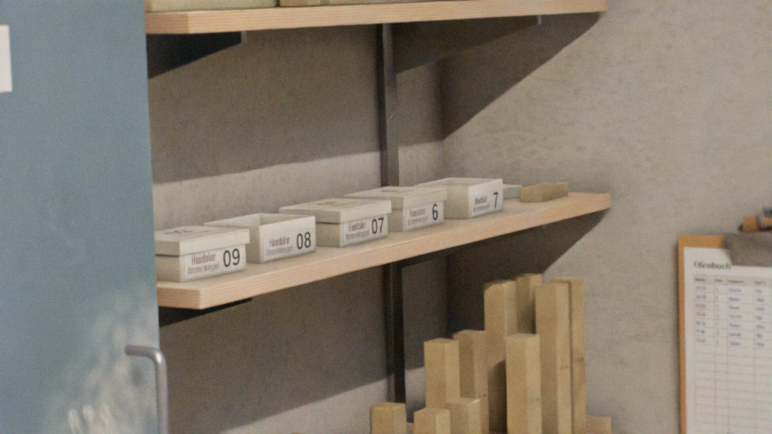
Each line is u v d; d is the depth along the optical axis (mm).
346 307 2350
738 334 2316
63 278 1566
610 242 2415
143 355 1623
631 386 2421
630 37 2370
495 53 2472
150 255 1658
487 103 2486
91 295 1595
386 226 2017
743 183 2312
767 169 2294
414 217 2073
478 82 2490
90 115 1587
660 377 2398
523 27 2284
